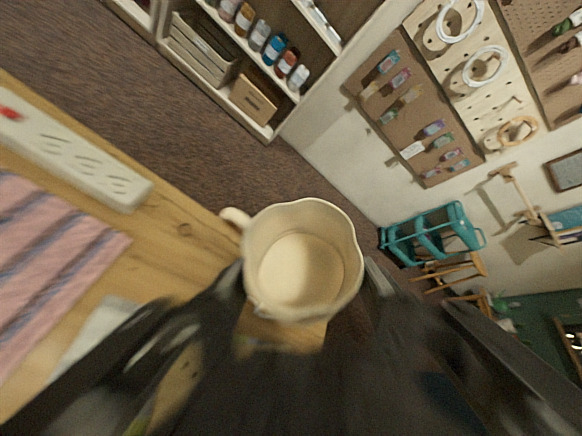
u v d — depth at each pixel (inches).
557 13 40.25
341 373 2.27
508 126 52.85
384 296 3.78
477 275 84.75
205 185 50.10
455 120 58.00
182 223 14.67
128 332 2.84
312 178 78.75
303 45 55.34
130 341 2.69
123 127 43.31
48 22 41.63
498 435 2.33
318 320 6.14
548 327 91.25
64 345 9.39
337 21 50.24
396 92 57.00
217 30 56.94
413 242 97.57
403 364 2.09
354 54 54.27
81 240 10.95
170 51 54.11
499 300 109.50
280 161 70.87
